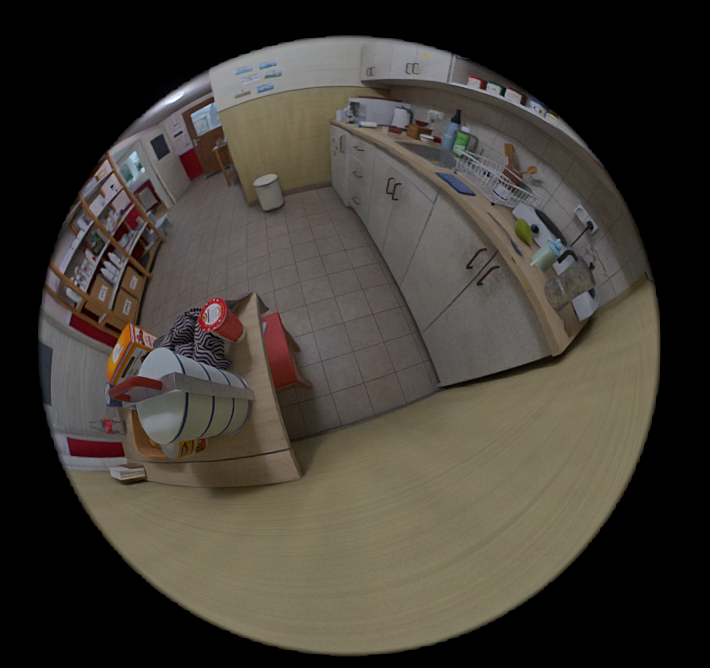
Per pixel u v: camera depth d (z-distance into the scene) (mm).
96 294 553
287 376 685
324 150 1260
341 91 574
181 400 176
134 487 177
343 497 216
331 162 1375
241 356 398
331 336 1208
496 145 395
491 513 82
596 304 255
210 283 1331
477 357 669
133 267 1253
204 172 2193
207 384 224
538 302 320
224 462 325
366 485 238
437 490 159
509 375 545
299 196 1677
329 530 139
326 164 1439
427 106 505
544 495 58
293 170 1400
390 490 200
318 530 141
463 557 53
